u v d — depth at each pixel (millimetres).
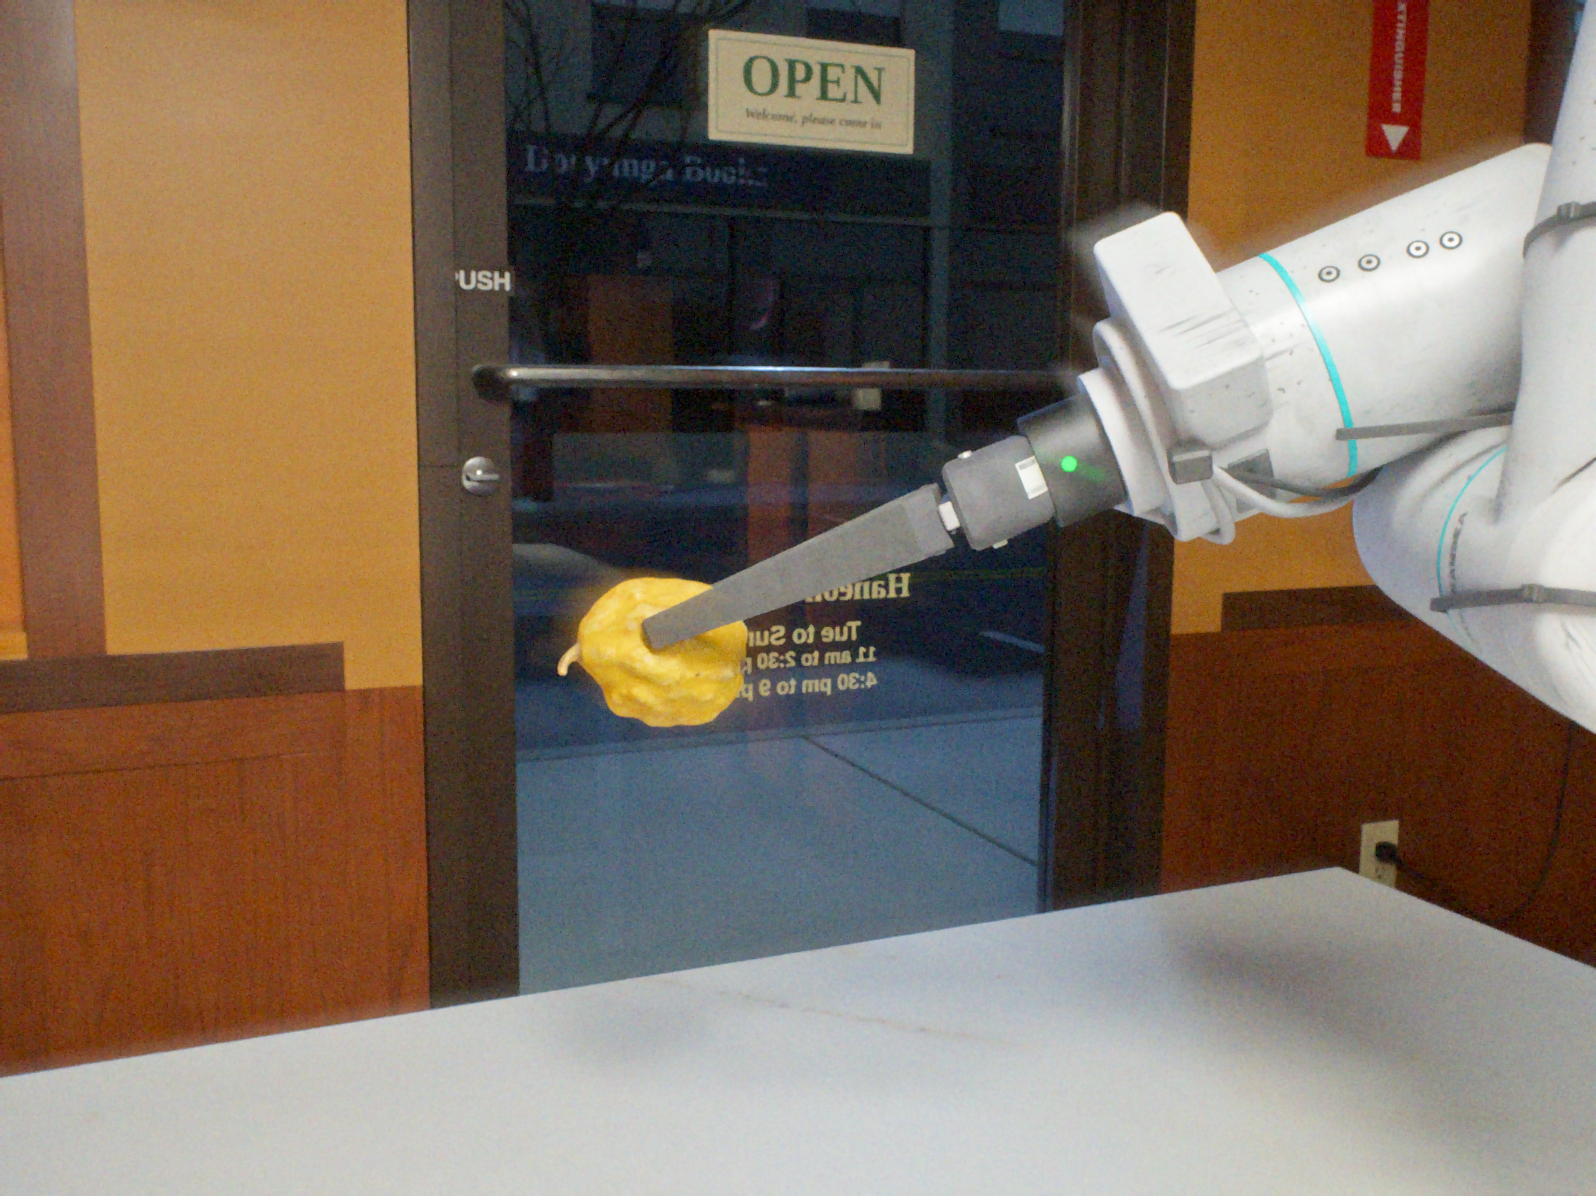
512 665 1877
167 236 1591
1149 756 2158
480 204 1793
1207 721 2195
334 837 1732
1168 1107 789
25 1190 698
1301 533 2219
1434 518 580
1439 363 581
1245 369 559
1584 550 477
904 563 597
